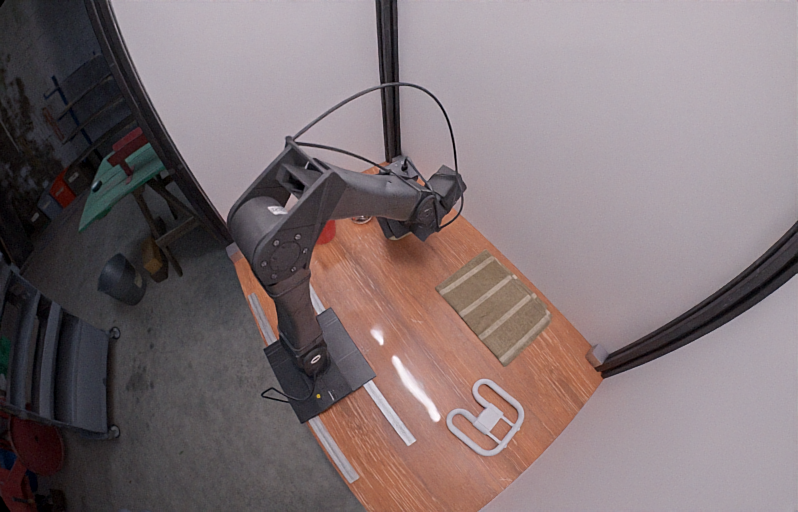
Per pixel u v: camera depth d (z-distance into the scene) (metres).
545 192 0.505
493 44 0.405
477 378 0.556
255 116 0.555
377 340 0.606
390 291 0.673
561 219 0.503
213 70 0.415
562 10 0.270
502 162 0.562
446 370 0.568
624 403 0.359
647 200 0.326
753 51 0.086
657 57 0.205
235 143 0.567
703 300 0.285
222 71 0.429
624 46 0.234
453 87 0.551
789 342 0.088
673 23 0.158
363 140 0.819
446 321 0.631
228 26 0.368
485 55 0.434
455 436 0.489
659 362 0.355
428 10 0.459
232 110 0.507
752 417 0.091
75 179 2.011
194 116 0.453
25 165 1.318
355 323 0.628
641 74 0.239
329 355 0.550
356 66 0.622
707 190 0.231
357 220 0.761
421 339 0.608
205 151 0.525
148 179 0.949
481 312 0.637
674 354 0.324
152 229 1.174
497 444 0.475
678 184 0.269
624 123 0.301
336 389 0.511
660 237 0.330
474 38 0.427
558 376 0.547
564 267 0.557
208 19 0.330
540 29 0.318
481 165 0.622
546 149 0.450
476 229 0.777
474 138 0.592
